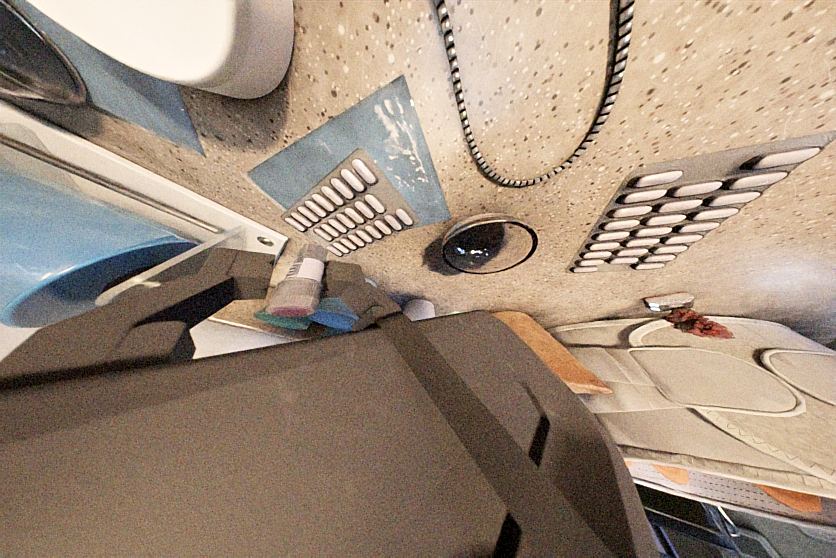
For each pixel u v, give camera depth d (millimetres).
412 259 189
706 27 61
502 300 240
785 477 120
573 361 179
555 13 62
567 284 192
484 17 65
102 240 110
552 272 179
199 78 69
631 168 98
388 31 70
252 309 261
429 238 160
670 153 90
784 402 137
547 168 103
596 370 216
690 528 313
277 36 69
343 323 224
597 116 82
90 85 96
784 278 149
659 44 65
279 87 88
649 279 170
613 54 68
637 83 73
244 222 164
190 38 75
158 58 81
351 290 72
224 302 50
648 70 70
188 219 139
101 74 92
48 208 105
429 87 81
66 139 117
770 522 2222
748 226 116
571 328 271
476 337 70
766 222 113
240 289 51
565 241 145
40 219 99
